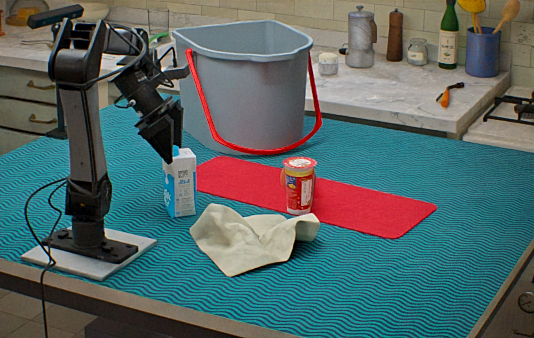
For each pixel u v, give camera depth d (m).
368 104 3.159
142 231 2.231
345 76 3.439
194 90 2.714
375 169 2.579
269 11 3.876
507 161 2.637
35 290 2.098
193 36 2.818
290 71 2.610
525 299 3.137
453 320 1.875
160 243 2.177
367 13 3.488
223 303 1.936
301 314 1.899
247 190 2.439
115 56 3.646
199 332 1.937
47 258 2.078
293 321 1.875
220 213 2.154
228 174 2.533
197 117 2.731
